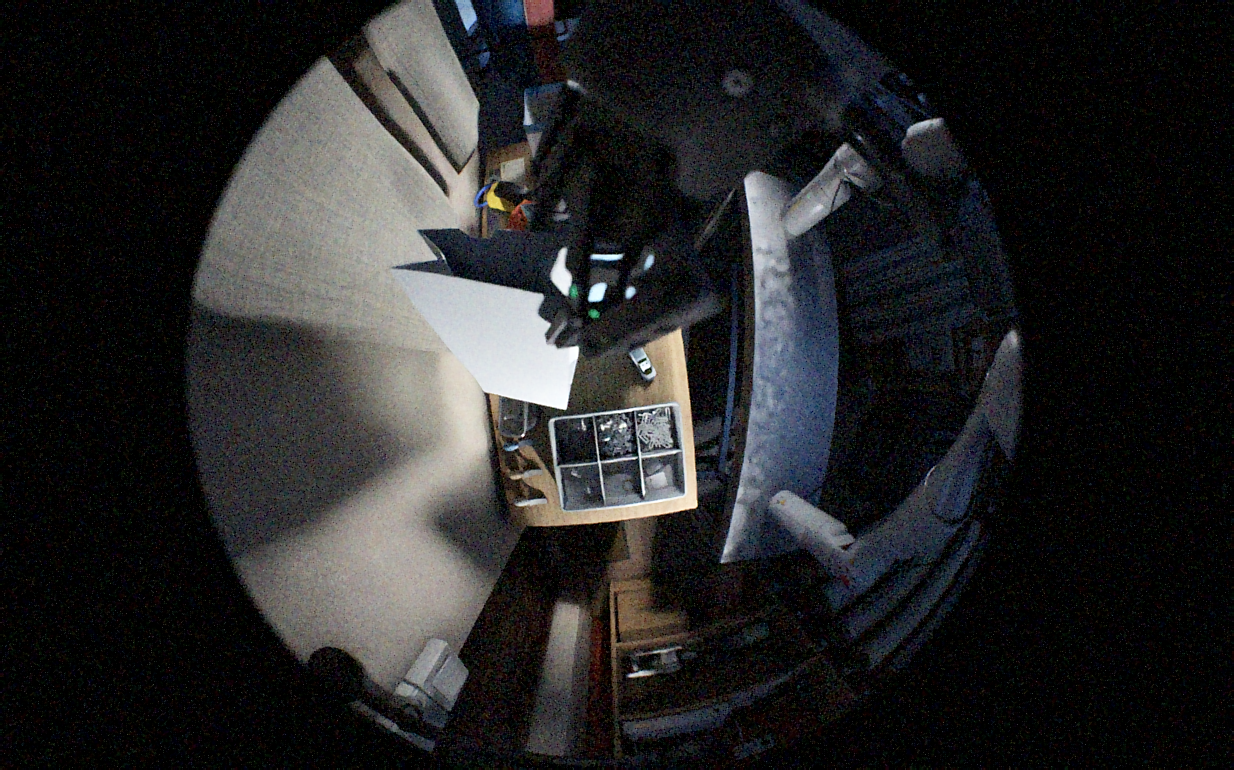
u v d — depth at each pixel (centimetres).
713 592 105.3
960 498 7.4
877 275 64.9
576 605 100.9
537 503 48.2
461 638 23.3
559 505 49.0
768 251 53.9
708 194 6.0
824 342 53.3
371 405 22.4
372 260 13.8
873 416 125.5
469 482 40.9
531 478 49.1
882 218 131.8
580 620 94.9
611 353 10.6
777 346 53.2
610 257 25.6
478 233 54.8
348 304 12.2
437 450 33.8
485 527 42.3
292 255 7.0
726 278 129.1
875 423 120.5
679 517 125.6
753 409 52.8
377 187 13.5
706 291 6.3
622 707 52.6
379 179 13.5
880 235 131.1
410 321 19.0
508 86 69.1
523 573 86.7
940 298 37.6
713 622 102.1
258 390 8.6
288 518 8.8
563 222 14.5
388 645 11.8
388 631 13.1
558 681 55.3
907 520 14.2
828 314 53.5
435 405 35.2
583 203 7.3
